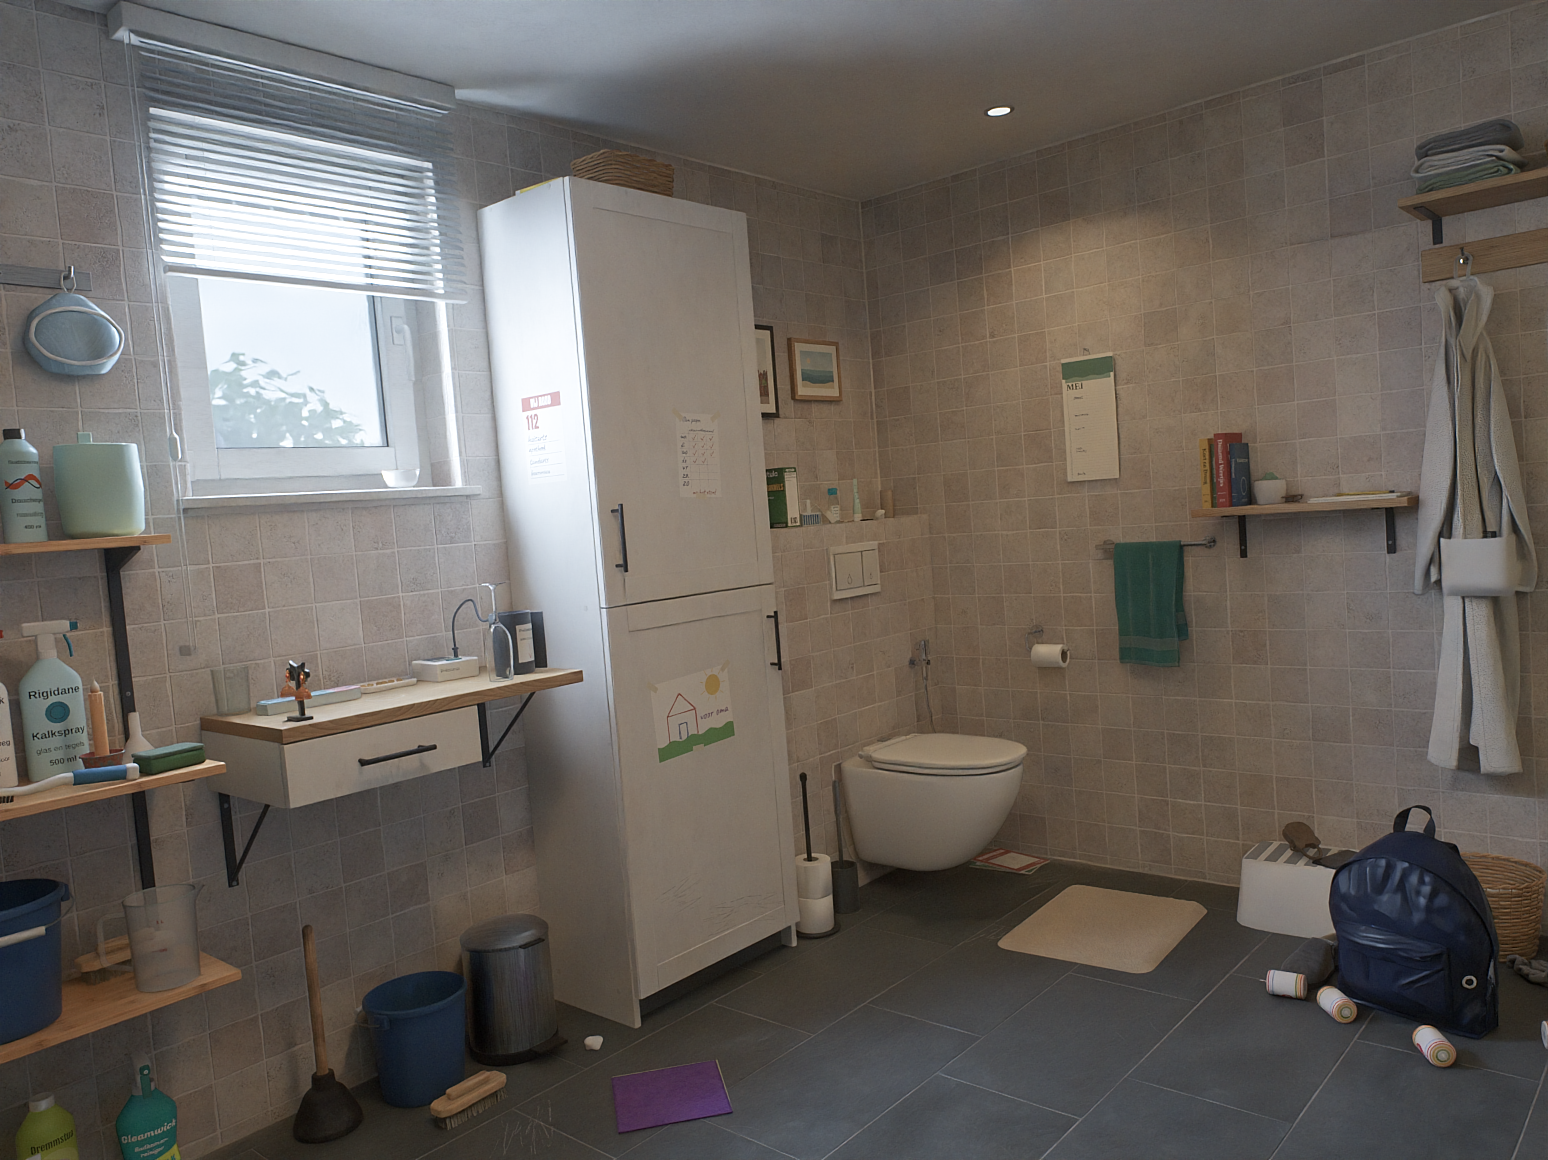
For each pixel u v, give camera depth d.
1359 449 3.043
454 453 2.797
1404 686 3.028
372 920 2.598
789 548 3.400
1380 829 3.101
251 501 2.372
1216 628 3.341
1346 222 3.010
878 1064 2.471
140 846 2.223
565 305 2.644
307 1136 2.321
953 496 3.884
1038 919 3.182
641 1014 2.802
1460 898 2.366
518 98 2.820
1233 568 3.291
